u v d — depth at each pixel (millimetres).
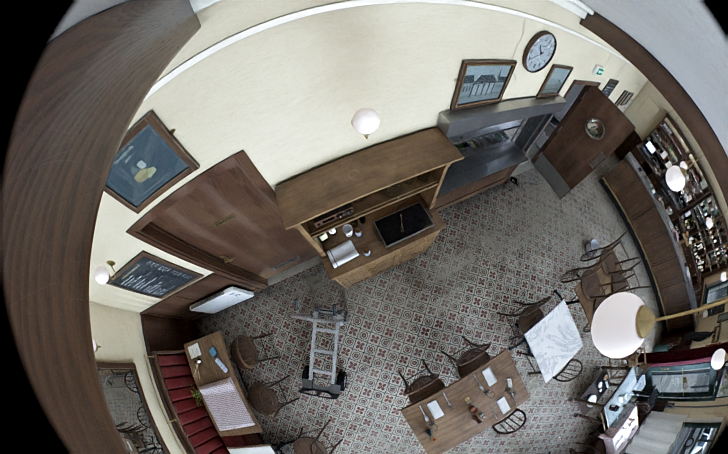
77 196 57
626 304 468
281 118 928
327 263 1954
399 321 2651
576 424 1842
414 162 1366
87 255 66
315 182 1300
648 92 2235
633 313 427
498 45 975
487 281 2849
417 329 2614
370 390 2302
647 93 2282
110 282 859
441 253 2996
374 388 2314
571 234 3141
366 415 2163
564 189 3213
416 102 1236
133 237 841
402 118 1318
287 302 2696
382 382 2347
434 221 2128
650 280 2725
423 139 1448
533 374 2313
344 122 1150
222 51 495
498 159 2526
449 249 3019
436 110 1370
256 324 2553
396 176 1322
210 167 913
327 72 827
